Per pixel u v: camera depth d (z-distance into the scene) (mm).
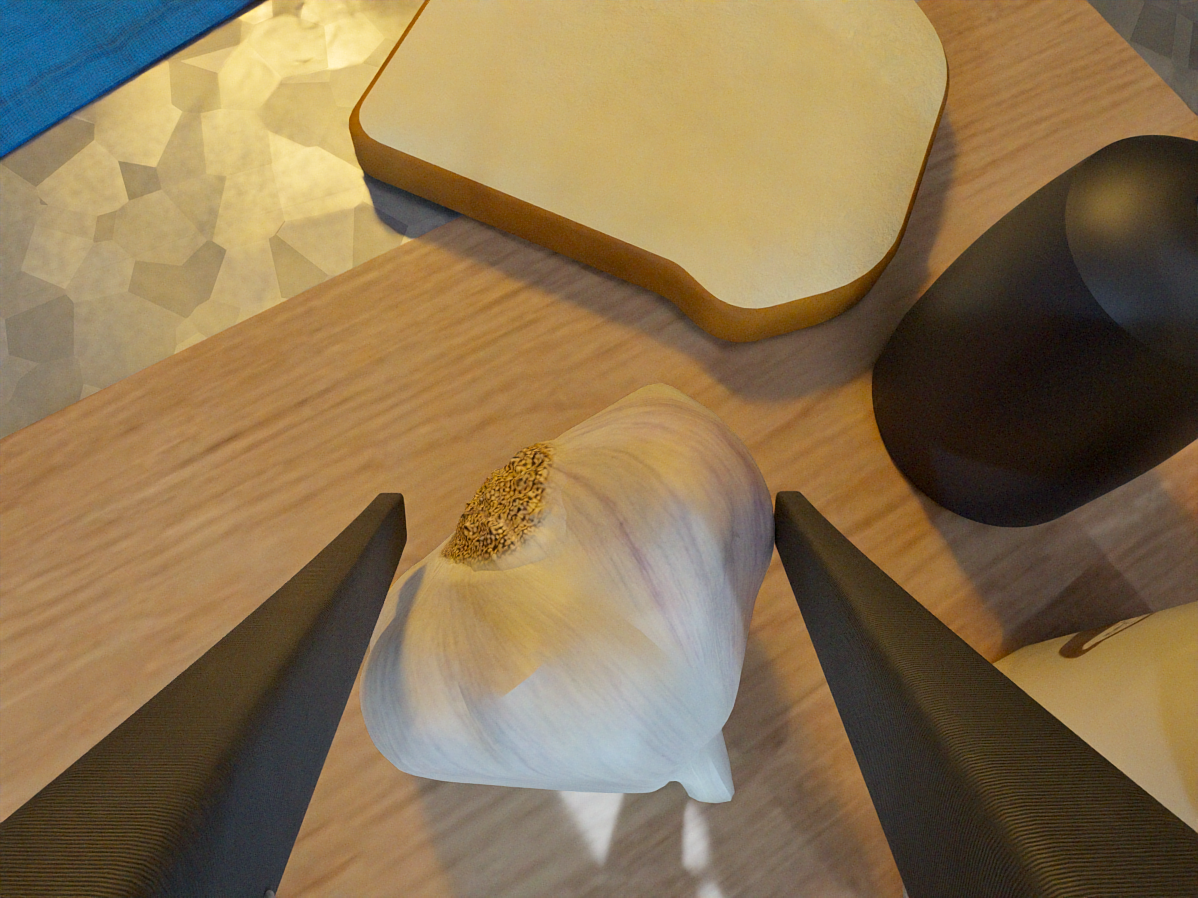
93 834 61
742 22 205
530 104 191
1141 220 127
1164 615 128
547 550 124
